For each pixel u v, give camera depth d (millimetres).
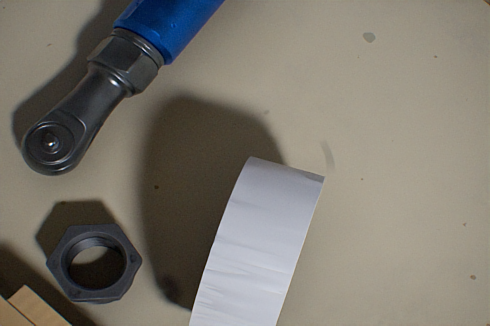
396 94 628
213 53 635
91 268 583
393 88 629
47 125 582
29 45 634
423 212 600
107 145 611
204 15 613
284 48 637
